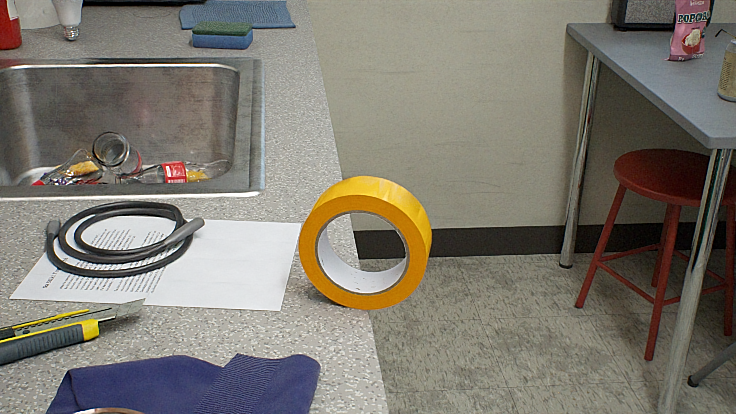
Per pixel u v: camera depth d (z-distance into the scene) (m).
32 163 1.425
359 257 2.701
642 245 2.790
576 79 2.527
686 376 2.203
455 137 2.566
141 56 1.444
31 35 1.545
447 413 2.049
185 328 0.729
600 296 2.543
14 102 1.380
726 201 2.096
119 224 0.895
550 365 2.231
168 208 0.912
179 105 1.424
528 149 2.608
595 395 2.124
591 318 2.435
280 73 1.379
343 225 0.908
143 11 1.726
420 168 2.598
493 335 2.347
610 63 2.129
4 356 0.673
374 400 0.650
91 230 0.882
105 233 0.877
